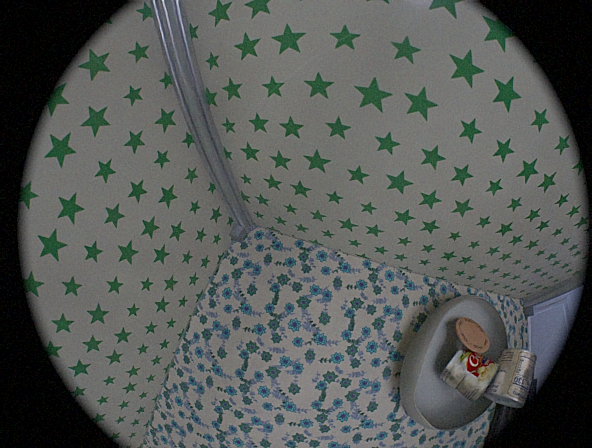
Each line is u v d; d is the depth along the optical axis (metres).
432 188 0.169
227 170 0.276
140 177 0.146
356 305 0.302
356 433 0.145
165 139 0.162
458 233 0.196
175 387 0.186
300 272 0.348
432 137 0.124
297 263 0.360
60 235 0.051
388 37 0.068
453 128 0.104
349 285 0.327
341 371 0.230
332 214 0.286
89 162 0.072
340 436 0.144
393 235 0.267
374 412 0.169
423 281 0.313
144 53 0.066
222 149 0.245
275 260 0.366
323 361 0.245
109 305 0.113
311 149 0.201
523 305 0.194
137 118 0.109
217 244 0.348
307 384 0.219
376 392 0.195
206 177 0.266
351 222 0.283
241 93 0.158
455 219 0.182
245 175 0.285
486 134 0.085
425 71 0.078
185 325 0.274
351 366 0.234
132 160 0.126
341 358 0.246
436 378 0.179
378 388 0.200
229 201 0.317
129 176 0.129
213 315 0.296
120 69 0.055
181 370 0.214
